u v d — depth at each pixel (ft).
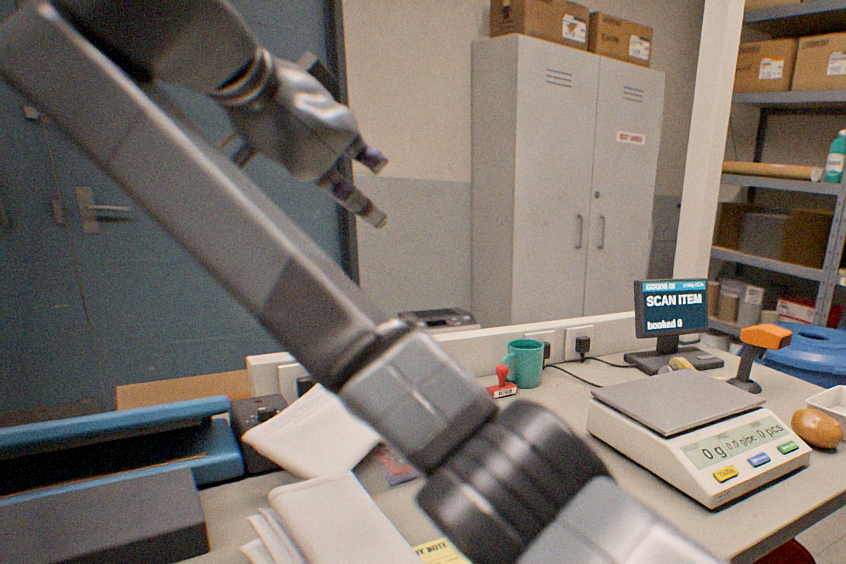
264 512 2.180
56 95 1.156
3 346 6.741
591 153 9.308
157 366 7.779
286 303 1.202
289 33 7.633
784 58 9.130
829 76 8.618
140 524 2.092
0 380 6.811
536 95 8.365
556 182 9.036
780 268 9.641
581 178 9.326
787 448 3.210
